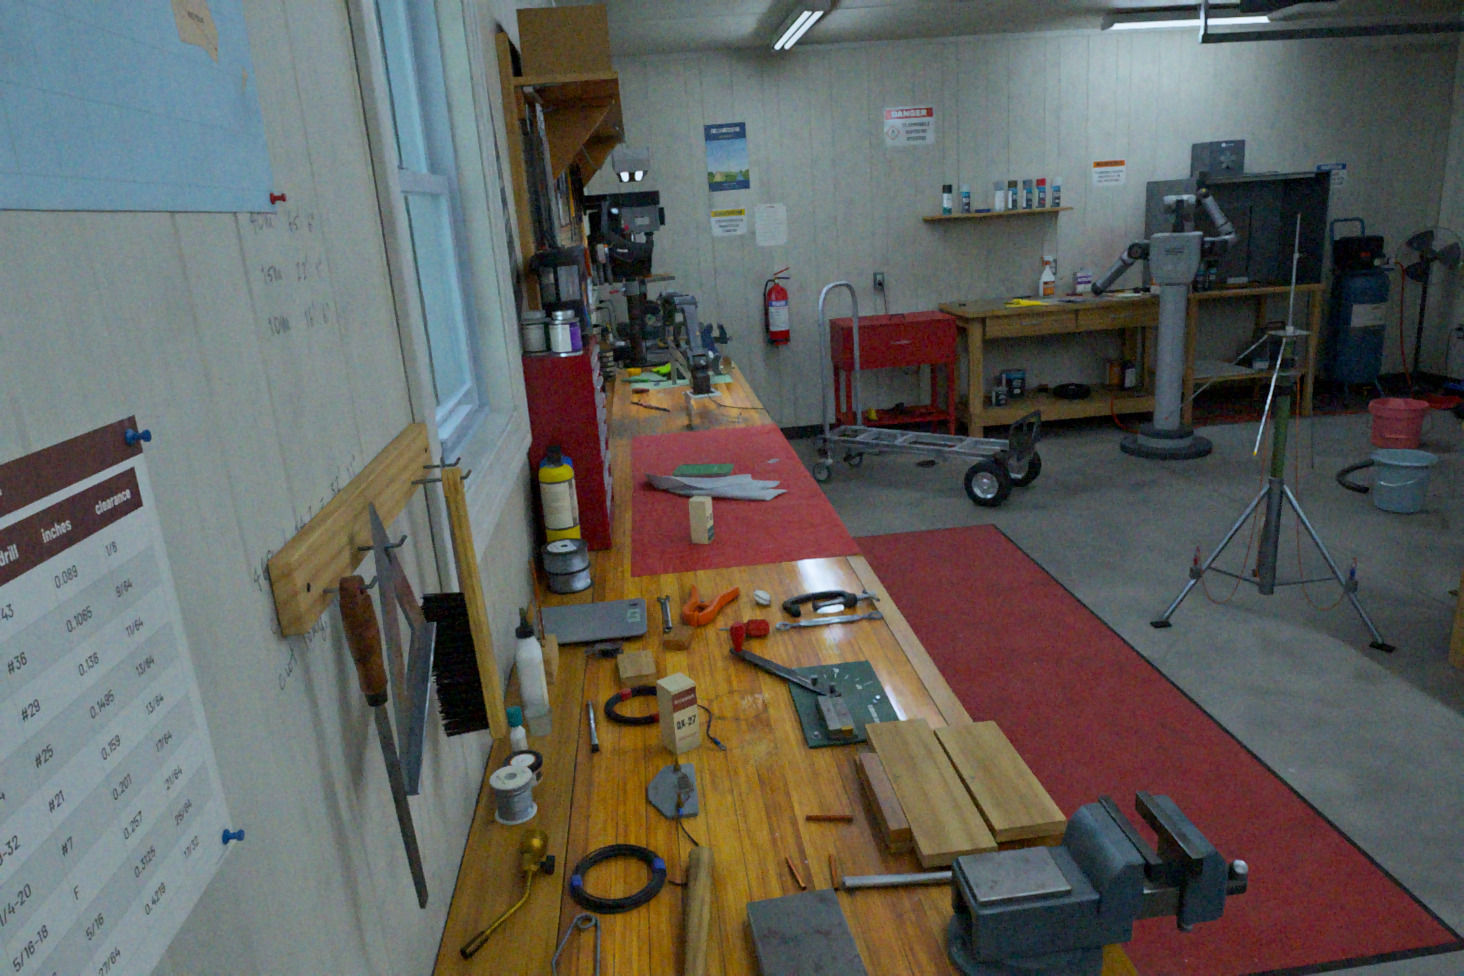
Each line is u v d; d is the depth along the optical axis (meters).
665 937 1.063
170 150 0.616
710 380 4.395
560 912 1.122
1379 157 6.913
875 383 7.028
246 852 0.635
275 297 0.779
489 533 1.546
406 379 1.180
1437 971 2.054
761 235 6.667
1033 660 3.549
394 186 1.132
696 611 1.848
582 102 2.739
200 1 0.679
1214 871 0.940
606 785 1.356
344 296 0.962
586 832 1.255
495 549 1.691
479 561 1.442
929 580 4.345
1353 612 3.737
